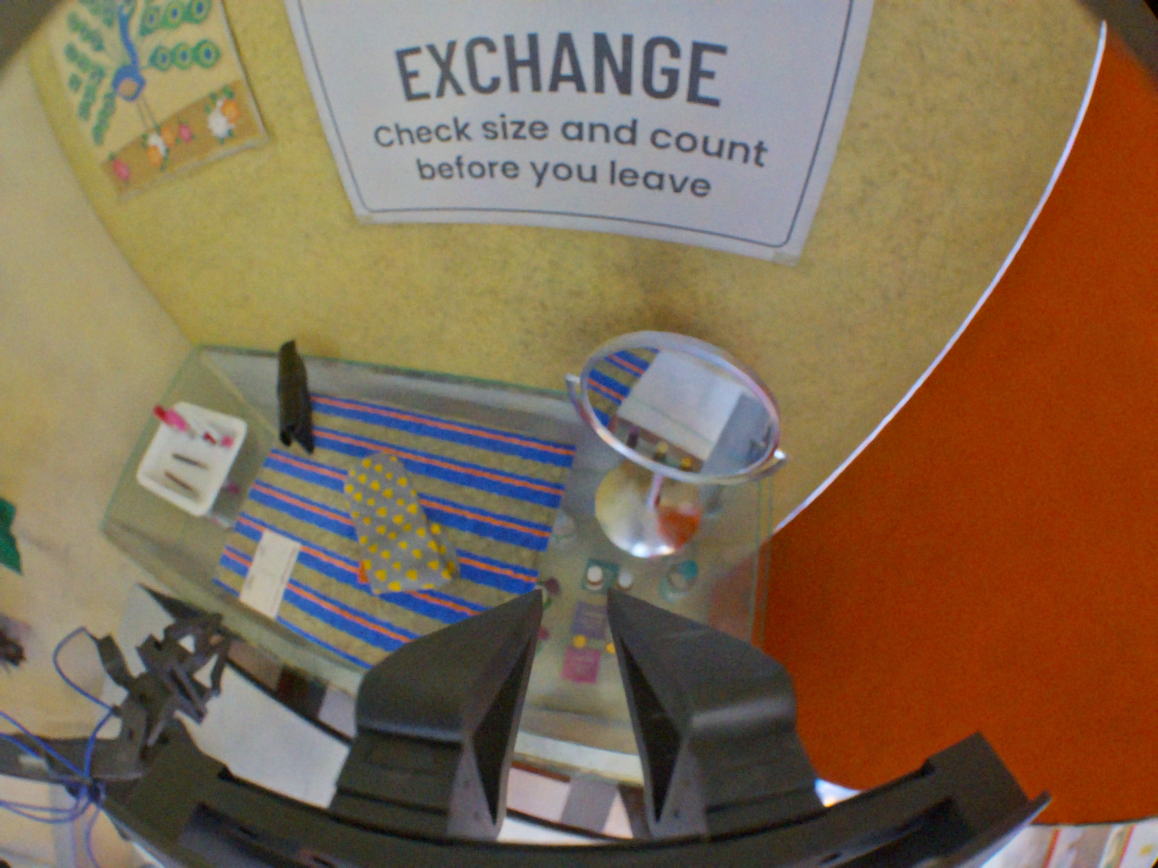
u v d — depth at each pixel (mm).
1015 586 208
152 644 261
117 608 558
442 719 59
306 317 579
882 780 278
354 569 479
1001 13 81
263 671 1055
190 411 596
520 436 563
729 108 243
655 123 269
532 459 546
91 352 477
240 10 183
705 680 65
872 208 272
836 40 170
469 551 489
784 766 51
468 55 242
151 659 249
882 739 311
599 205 345
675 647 81
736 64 212
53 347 385
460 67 251
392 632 441
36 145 197
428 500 522
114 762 169
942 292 306
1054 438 191
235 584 464
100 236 428
